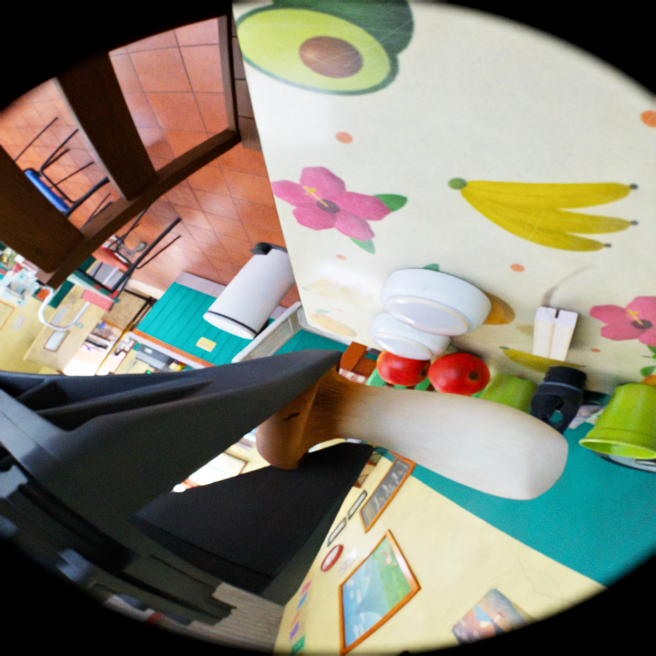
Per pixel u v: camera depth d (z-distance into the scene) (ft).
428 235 0.746
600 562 1.264
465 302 0.859
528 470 0.305
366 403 0.378
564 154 0.385
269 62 0.387
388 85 0.384
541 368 1.224
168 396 0.270
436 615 2.057
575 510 1.937
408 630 2.086
